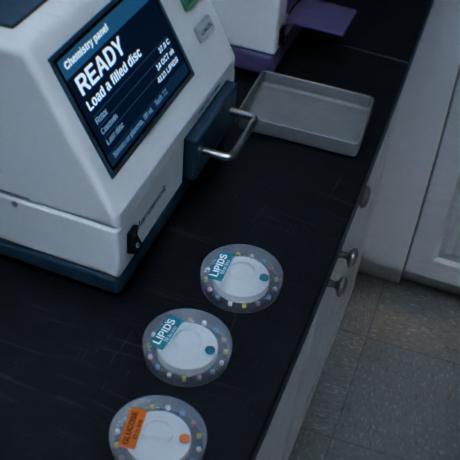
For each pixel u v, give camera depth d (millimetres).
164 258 829
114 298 785
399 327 1977
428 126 1681
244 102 1003
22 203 742
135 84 748
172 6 815
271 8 1009
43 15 669
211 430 684
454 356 1918
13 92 659
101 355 734
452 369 1888
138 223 767
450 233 1846
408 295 2058
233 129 997
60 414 684
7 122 683
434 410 1798
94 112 693
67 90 665
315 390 1824
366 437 1737
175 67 808
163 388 712
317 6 1094
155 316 773
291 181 932
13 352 728
